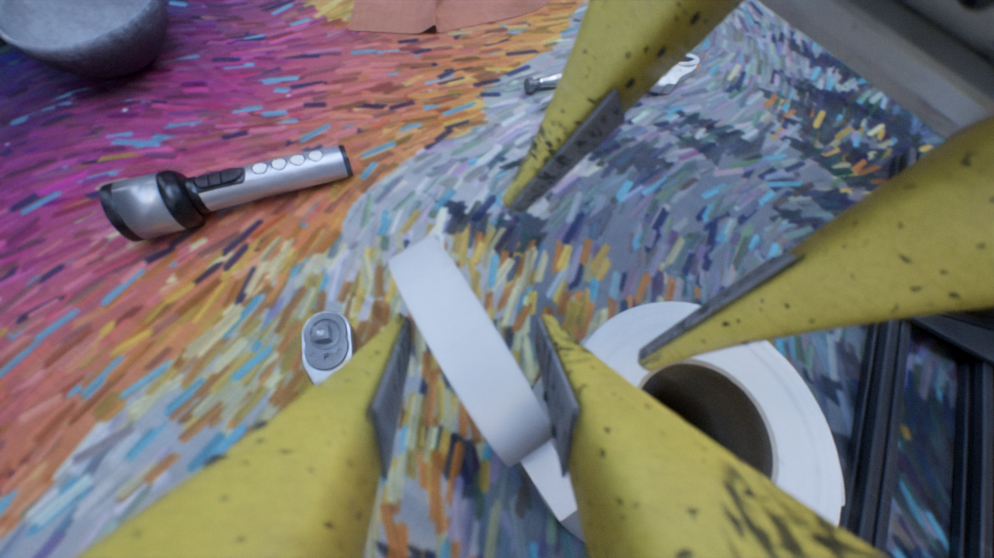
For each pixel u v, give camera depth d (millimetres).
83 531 237
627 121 432
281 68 426
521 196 107
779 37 531
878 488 269
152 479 252
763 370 207
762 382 204
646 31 84
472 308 85
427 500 260
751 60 502
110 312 297
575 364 81
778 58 509
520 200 108
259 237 334
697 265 357
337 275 325
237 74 417
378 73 434
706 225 378
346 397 69
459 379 82
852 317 71
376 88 424
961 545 265
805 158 431
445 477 267
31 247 314
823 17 80
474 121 413
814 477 185
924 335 345
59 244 317
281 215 346
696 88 467
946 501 284
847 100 483
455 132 405
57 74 398
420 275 92
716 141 430
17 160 349
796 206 399
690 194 394
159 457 258
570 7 519
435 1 475
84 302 298
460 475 268
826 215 397
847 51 89
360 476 60
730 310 82
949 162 63
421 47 459
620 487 53
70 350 282
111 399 270
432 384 293
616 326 211
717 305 83
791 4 84
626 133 424
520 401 85
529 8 508
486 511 260
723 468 54
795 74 497
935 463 296
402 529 252
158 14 367
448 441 277
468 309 85
